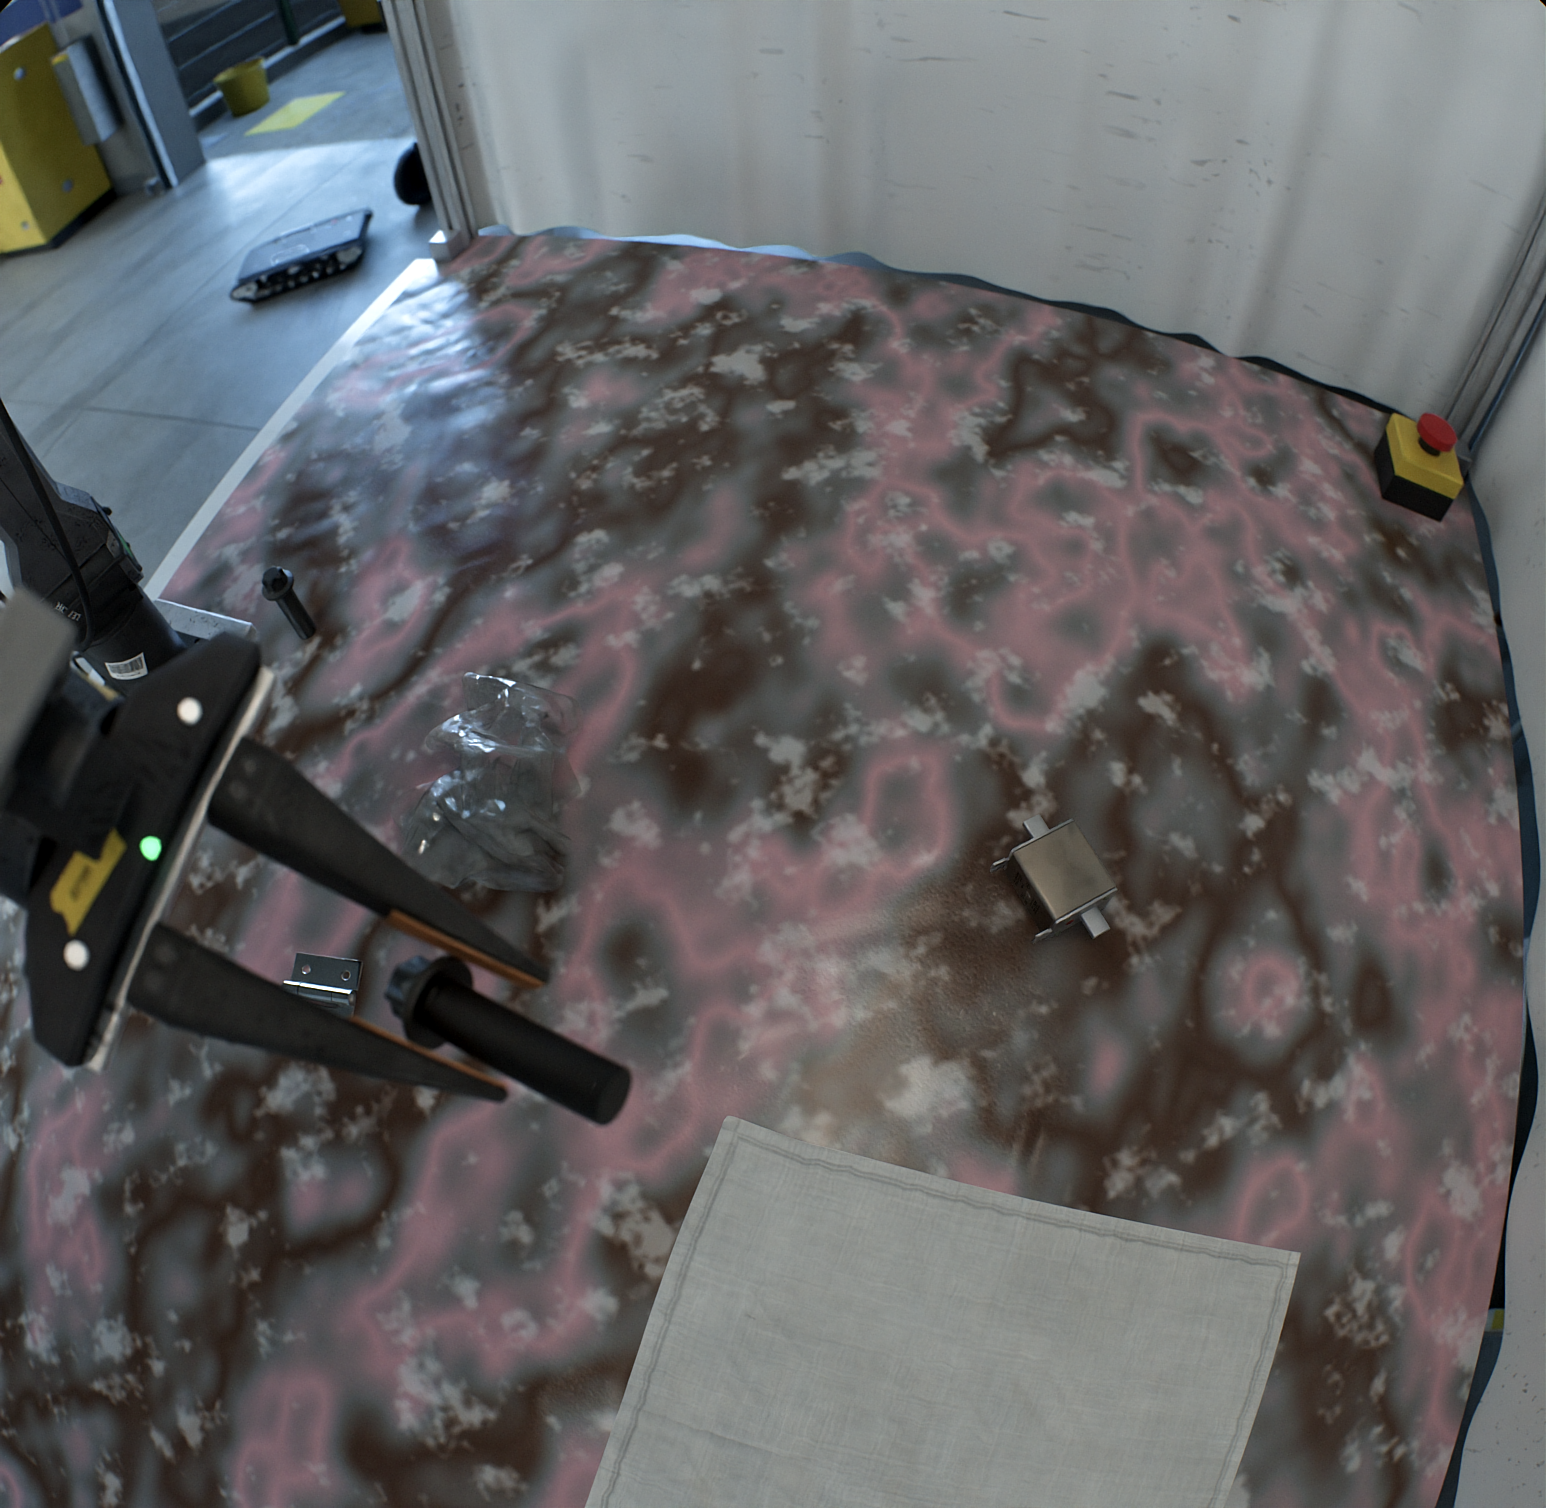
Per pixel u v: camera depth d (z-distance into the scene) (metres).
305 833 0.207
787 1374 0.430
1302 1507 0.360
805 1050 0.517
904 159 0.752
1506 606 0.640
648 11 0.672
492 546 0.699
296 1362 0.426
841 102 0.722
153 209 2.901
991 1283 0.449
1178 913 0.544
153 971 0.179
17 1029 0.519
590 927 0.555
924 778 0.594
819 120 0.734
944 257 0.842
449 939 0.223
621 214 0.889
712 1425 0.417
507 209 0.910
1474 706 0.606
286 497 0.746
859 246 0.875
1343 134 0.561
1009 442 0.735
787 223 0.865
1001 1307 0.442
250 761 0.202
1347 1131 0.471
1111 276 0.800
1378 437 0.751
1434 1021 0.496
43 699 0.128
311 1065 0.515
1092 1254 0.452
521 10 0.687
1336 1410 0.388
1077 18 0.571
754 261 0.876
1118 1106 0.492
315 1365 0.426
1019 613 0.652
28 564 0.473
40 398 2.252
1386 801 0.572
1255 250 0.692
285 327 2.217
